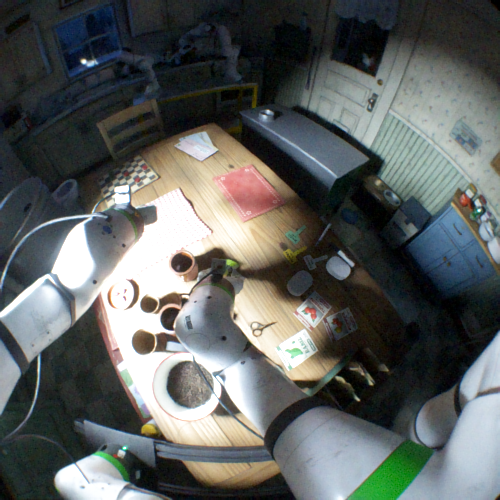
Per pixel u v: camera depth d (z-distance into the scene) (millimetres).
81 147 1712
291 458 132
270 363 317
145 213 453
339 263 677
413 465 58
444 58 502
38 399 857
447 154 972
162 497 194
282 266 696
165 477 759
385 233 1609
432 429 164
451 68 512
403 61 812
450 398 146
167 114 2077
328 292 654
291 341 576
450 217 951
